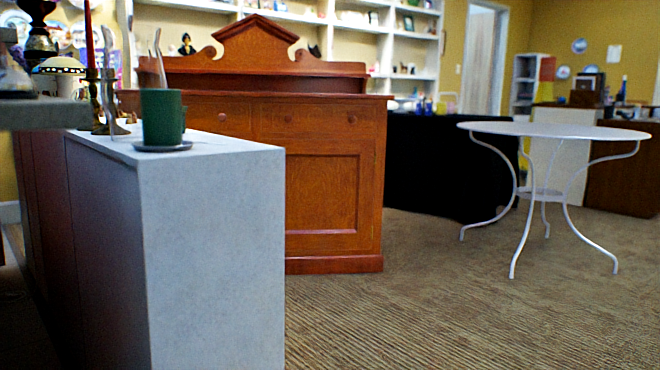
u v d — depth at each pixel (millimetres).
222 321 920
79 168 1126
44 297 1923
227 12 3663
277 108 2149
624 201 3602
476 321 1891
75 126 674
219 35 2461
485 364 1593
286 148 2194
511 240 2934
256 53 2522
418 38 5198
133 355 939
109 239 979
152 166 776
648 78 5755
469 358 1627
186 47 3457
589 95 3728
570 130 2395
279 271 992
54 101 674
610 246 2859
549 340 1755
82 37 3109
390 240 2881
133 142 881
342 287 2186
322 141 2210
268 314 993
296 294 2101
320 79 2598
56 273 1608
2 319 1810
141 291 843
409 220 3331
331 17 4179
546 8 6614
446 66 5714
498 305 2037
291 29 4166
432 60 5343
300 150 2205
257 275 956
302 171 2237
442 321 1885
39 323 1789
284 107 2152
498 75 6589
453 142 3233
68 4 3036
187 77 2499
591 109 3711
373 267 2366
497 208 3730
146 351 864
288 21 4097
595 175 3744
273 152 928
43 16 1679
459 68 5852
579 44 6319
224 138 1087
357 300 2056
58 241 1495
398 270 2407
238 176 886
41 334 1711
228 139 1069
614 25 5976
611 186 3662
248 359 979
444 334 1785
